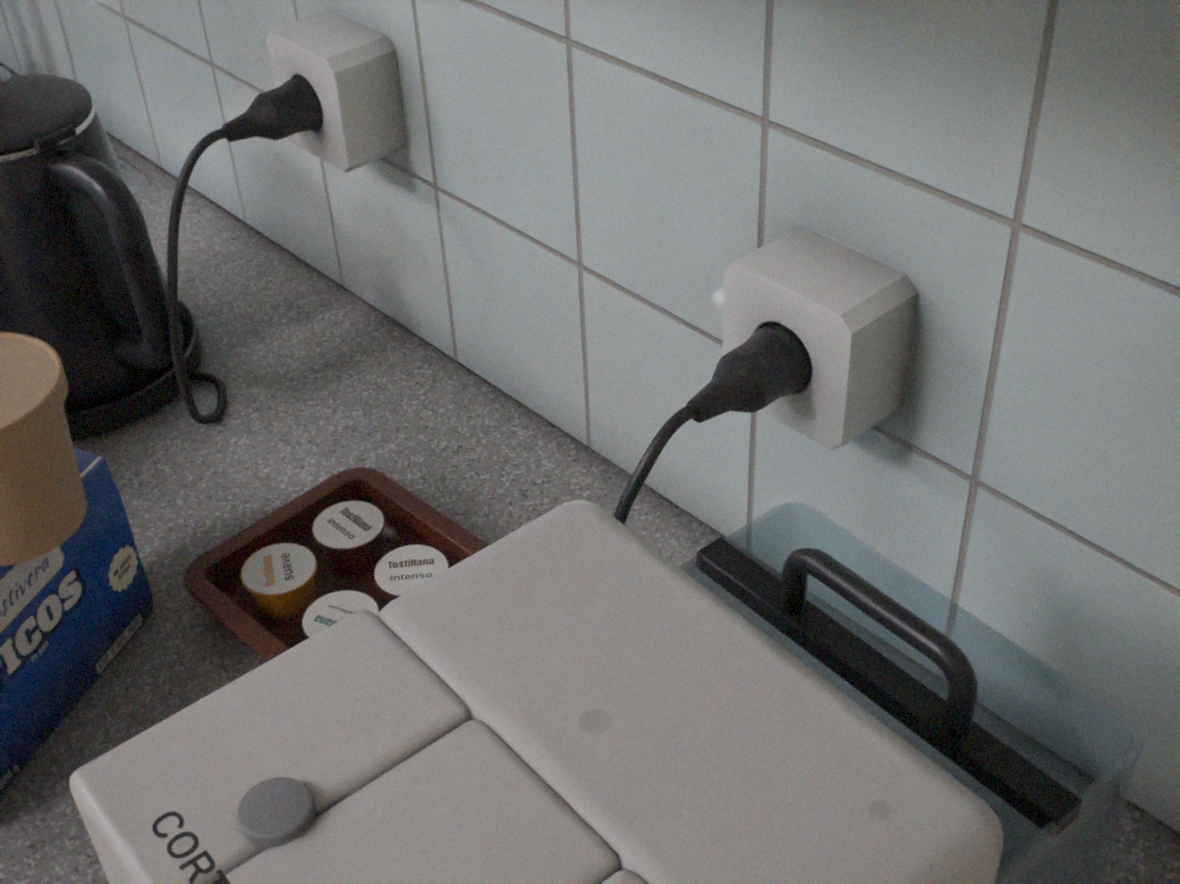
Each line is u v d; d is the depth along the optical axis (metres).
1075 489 0.686
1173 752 0.715
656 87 0.782
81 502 0.776
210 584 0.873
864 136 0.686
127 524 0.853
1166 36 0.549
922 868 0.398
